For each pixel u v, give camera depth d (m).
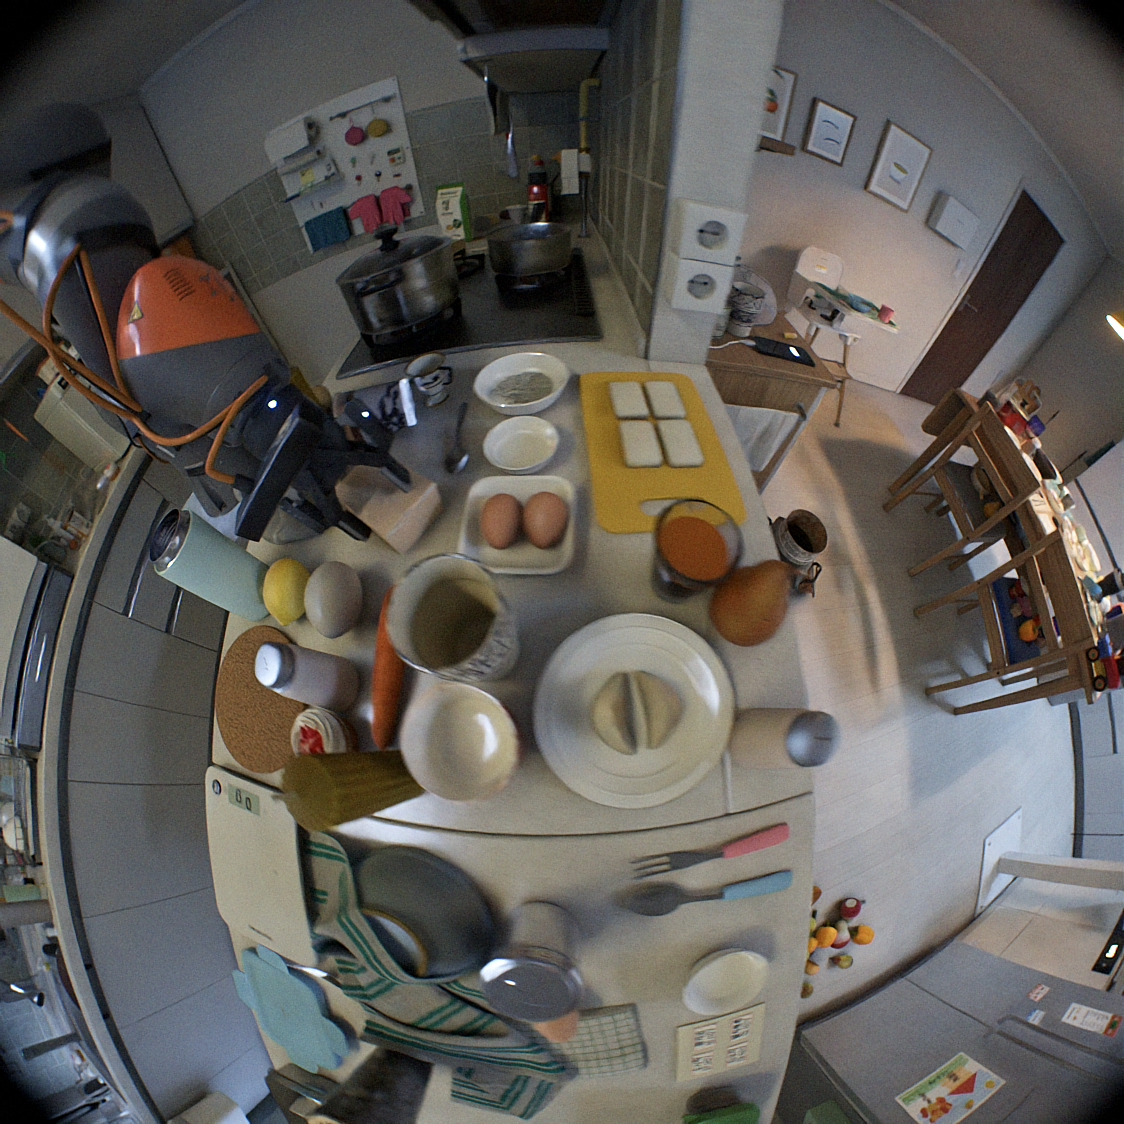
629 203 0.408
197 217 0.518
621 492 0.379
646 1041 0.135
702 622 0.327
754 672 0.305
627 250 0.497
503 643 0.229
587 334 0.515
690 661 0.299
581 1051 0.129
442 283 0.455
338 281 0.386
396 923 0.155
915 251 0.884
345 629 0.295
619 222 0.510
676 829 0.249
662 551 0.282
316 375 1.776
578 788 0.253
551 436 0.397
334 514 0.305
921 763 0.894
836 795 0.904
